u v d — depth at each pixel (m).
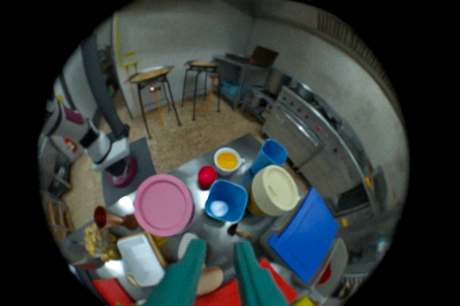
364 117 0.619
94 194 0.795
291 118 1.065
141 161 0.465
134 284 0.099
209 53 1.373
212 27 0.904
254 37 1.231
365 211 0.524
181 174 0.287
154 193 0.195
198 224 0.234
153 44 0.750
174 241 0.202
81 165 0.870
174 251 0.189
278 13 0.461
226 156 0.295
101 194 0.839
